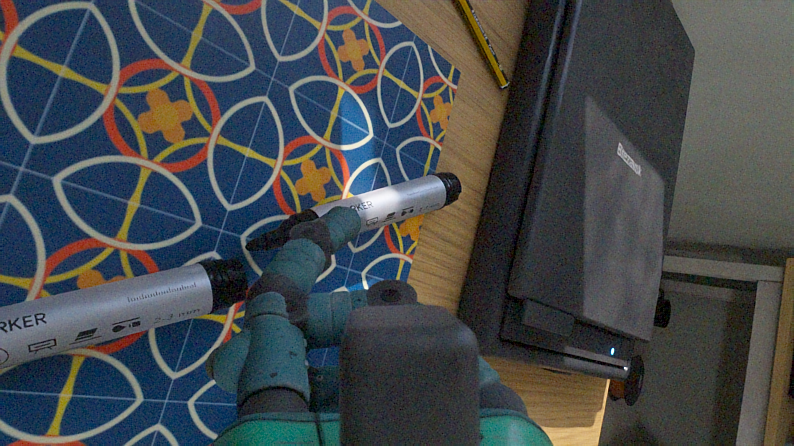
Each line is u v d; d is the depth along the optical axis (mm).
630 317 425
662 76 452
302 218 223
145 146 189
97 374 181
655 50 436
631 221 415
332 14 247
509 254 313
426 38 297
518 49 367
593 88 353
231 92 212
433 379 58
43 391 169
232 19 210
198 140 203
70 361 174
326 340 154
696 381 2041
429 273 309
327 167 249
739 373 1944
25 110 162
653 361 2183
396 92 280
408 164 290
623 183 399
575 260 346
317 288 249
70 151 171
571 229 339
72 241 173
